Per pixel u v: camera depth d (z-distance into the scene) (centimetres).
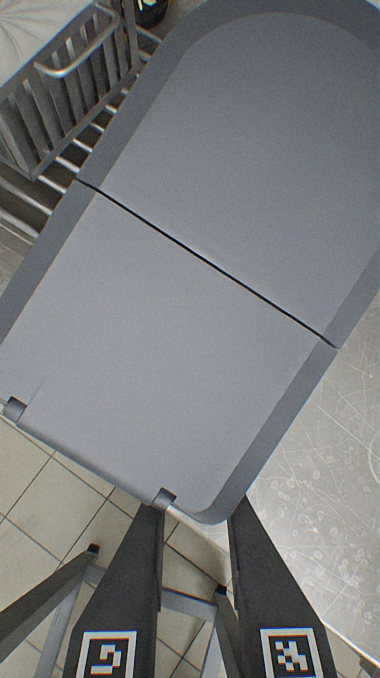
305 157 18.5
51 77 41.0
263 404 19.1
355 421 52.1
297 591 16.6
